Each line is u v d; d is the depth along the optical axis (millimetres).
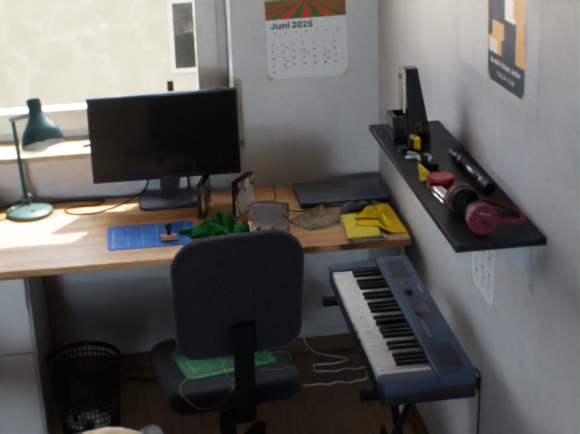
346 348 4985
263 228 4129
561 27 2614
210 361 3900
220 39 4674
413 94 3525
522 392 3113
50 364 4616
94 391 4702
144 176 4453
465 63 3397
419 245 4157
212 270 3469
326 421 4445
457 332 3734
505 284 3190
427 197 3105
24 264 4005
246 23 4464
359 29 4534
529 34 2829
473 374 3114
